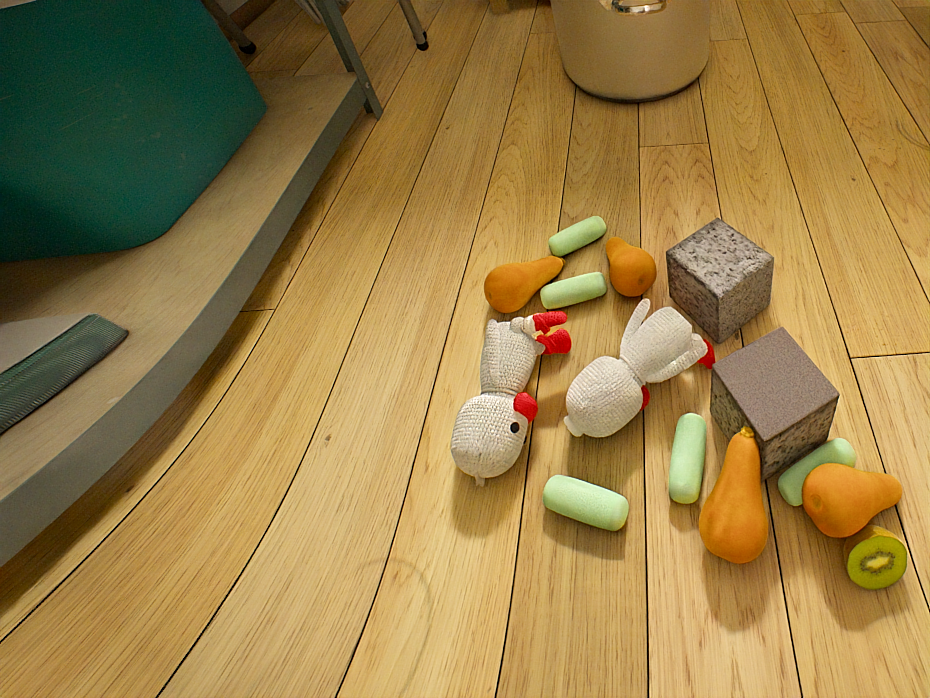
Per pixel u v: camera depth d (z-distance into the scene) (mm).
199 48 882
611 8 1016
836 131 1081
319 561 588
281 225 844
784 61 1276
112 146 750
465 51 1362
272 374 744
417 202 979
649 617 539
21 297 735
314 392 723
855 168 1001
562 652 523
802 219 915
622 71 1108
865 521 538
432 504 620
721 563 569
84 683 568
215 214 826
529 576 567
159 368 651
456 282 847
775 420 569
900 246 866
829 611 537
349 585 571
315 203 986
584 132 1109
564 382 722
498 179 1015
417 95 1227
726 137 1081
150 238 788
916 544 575
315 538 603
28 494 583
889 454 641
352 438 677
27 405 620
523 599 553
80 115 729
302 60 1363
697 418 646
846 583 553
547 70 1285
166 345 667
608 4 1017
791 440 590
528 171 1028
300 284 854
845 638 523
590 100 1190
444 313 807
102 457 617
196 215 826
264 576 586
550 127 1125
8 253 766
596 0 1019
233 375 746
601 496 588
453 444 609
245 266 767
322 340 780
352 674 530
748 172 1004
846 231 892
